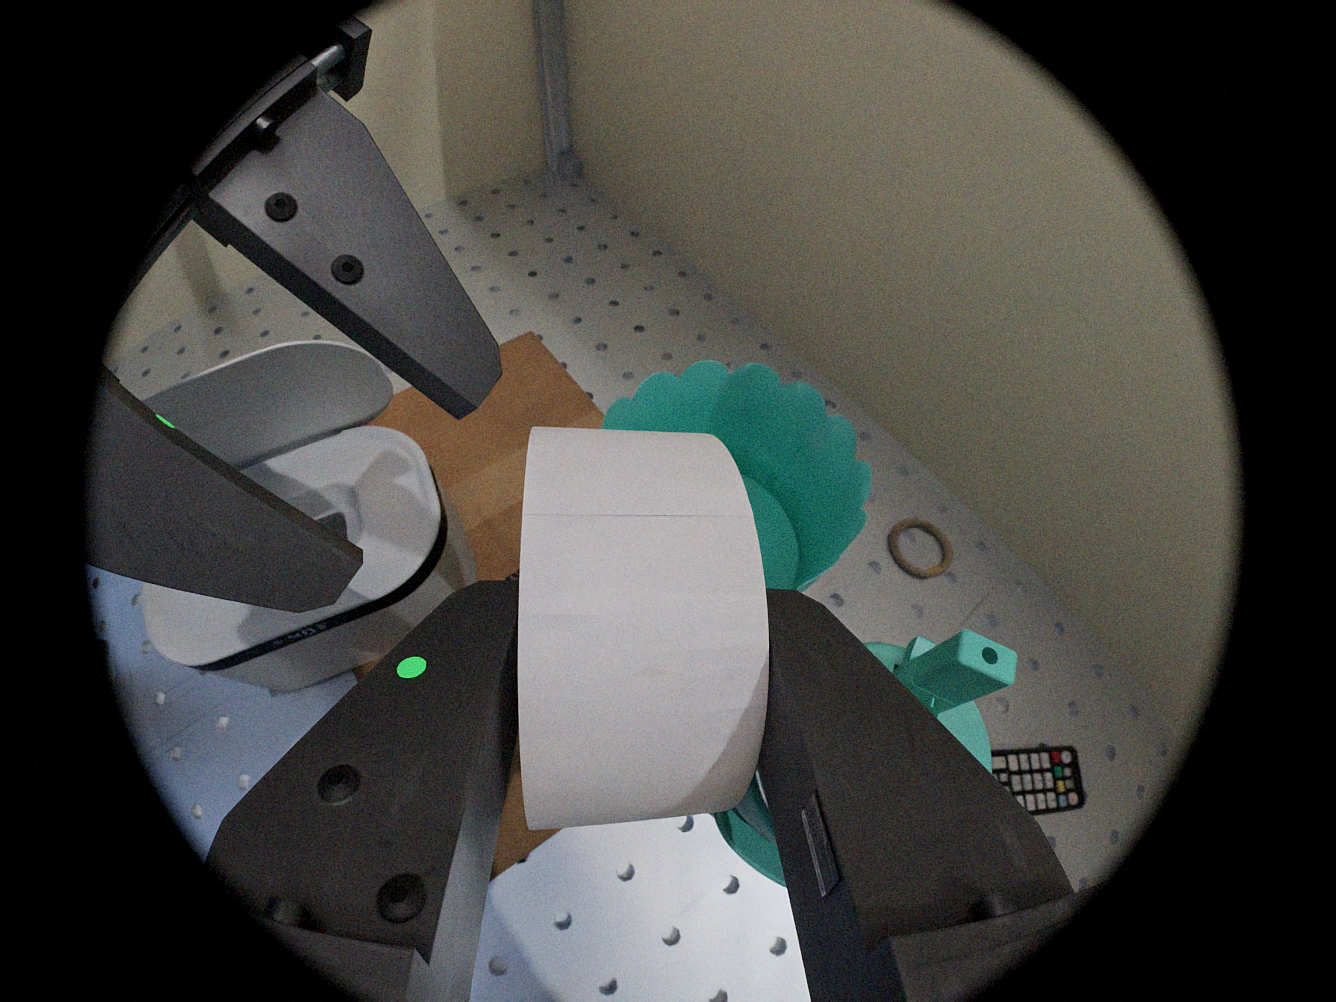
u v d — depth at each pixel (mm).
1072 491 377
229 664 277
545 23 543
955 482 474
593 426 490
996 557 452
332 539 105
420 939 50
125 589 379
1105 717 383
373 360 297
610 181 673
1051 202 286
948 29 267
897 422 497
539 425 487
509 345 536
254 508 90
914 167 348
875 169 374
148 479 79
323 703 355
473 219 652
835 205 422
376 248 99
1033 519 421
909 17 281
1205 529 295
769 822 168
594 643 92
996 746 370
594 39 534
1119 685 397
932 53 287
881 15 295
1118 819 340
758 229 510
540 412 494
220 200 82
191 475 83
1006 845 64
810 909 70
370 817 62
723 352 555
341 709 77
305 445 346
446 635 93
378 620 317
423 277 104
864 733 81
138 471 78
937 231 362
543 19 538
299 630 282
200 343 523
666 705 95
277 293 567
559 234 643
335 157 93
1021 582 442
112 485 75
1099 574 389
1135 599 369
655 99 519
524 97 630
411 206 102
